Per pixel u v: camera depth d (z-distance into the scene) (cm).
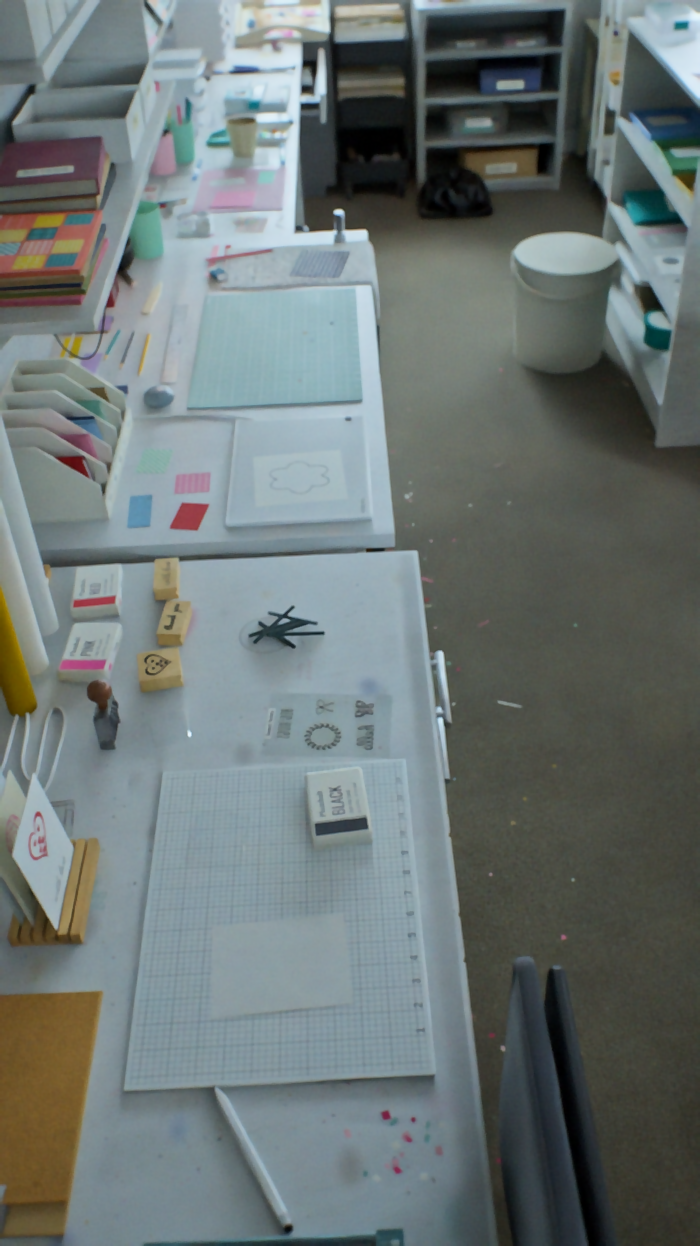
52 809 114.8
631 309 358.8
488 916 201.5
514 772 227.3
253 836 121.0
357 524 165.0
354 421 186.0
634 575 274.3
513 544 285.9
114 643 143.8
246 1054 101.9
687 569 275.3
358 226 453.0
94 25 229.3
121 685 140.6
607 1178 166.0
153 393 192.8
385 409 340.5
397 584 153.8
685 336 296.2
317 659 142.8
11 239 152.7
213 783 127.0
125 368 205.3
